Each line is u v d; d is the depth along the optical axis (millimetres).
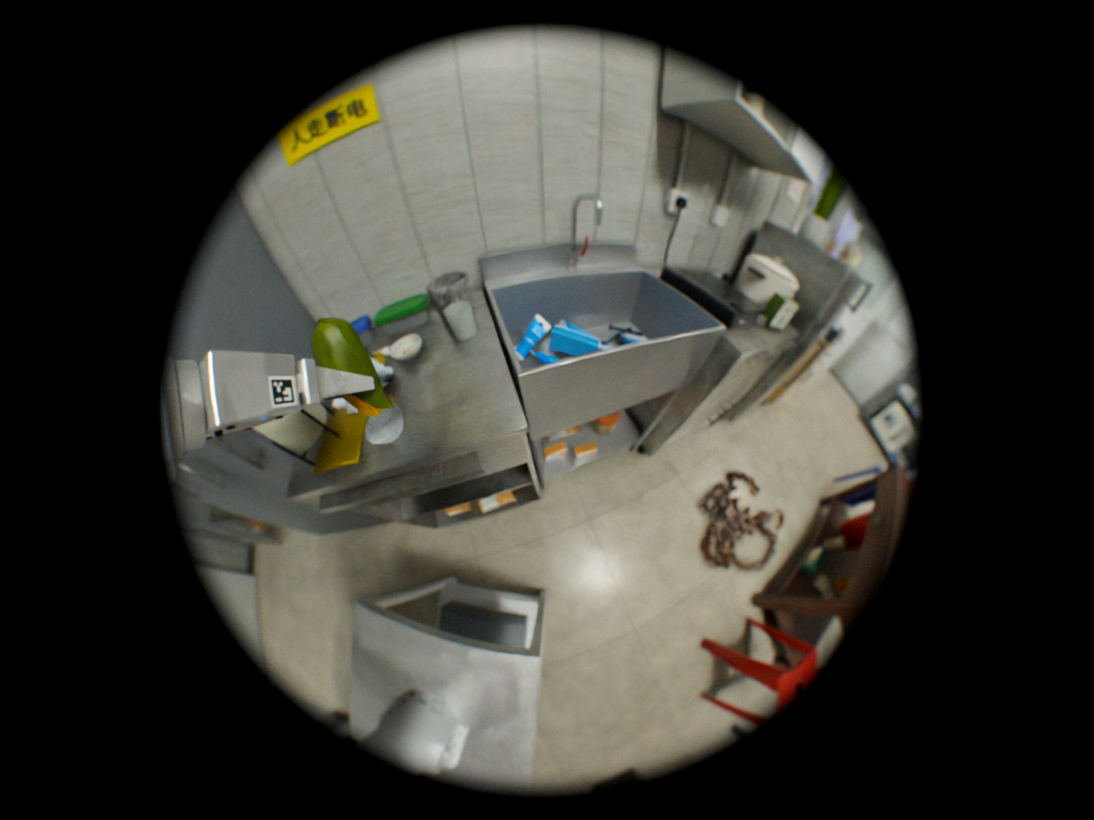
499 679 221
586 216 515
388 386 388
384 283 478
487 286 564
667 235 614
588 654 575
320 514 570
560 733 323
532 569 823
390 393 376
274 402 74
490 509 907
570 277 598
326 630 496
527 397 394
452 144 260
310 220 237
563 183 416
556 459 979
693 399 647
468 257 525
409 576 776
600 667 531
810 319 482
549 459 965
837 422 1059
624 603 701
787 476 905
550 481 1068
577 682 494
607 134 300
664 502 957
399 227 378
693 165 370
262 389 66
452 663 234
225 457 181
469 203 400
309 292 368
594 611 694
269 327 260
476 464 320
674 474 1037
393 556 827
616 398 521
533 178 389
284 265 268
